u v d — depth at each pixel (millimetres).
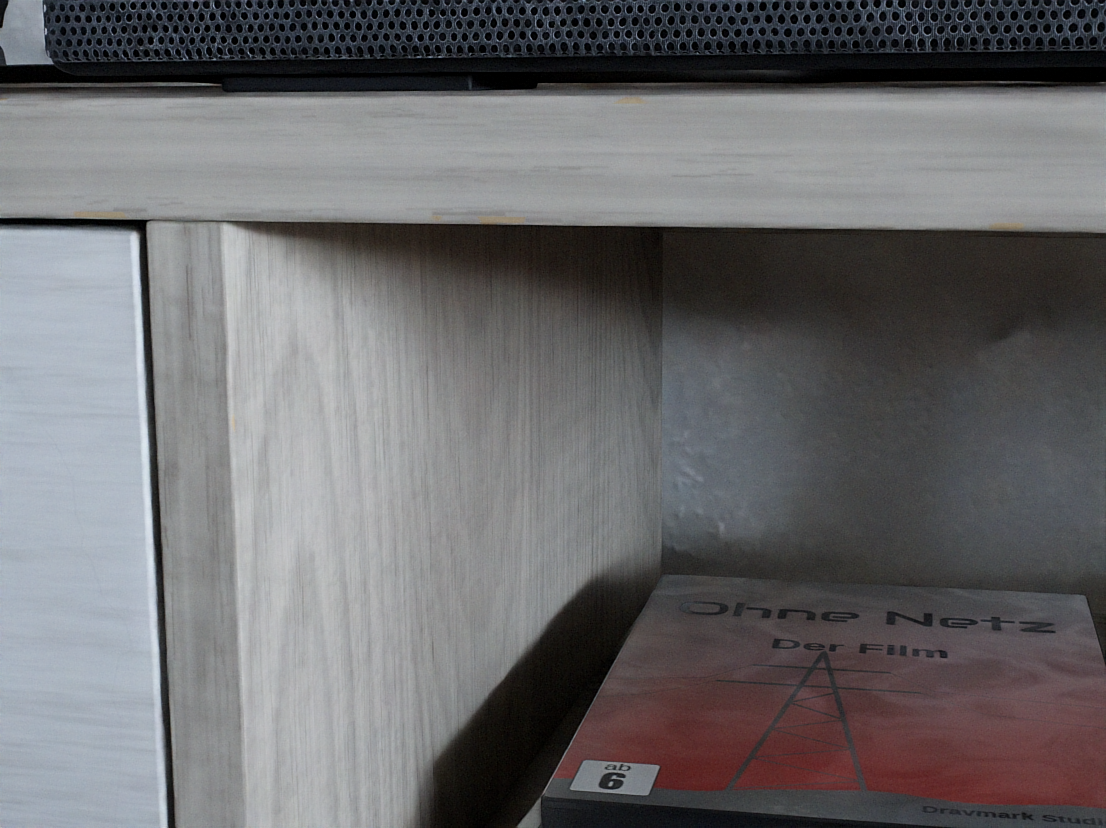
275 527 350
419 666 439
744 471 777
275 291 346
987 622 537
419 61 388
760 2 360
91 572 343
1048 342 735
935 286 742
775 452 772
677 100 298
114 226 339
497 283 490
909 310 747
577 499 589
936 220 290
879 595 566
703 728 452
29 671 351
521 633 528
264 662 348
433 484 444
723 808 403
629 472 665
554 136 304
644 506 694
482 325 478
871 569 771
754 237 758
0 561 348
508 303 501
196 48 400
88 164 328
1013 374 741
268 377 344
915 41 354
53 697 350
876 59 364
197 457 332
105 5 397
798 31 365
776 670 495
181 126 322
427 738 447
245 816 343
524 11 379
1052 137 283
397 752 425
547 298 542
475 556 480
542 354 539
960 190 289
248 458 337
